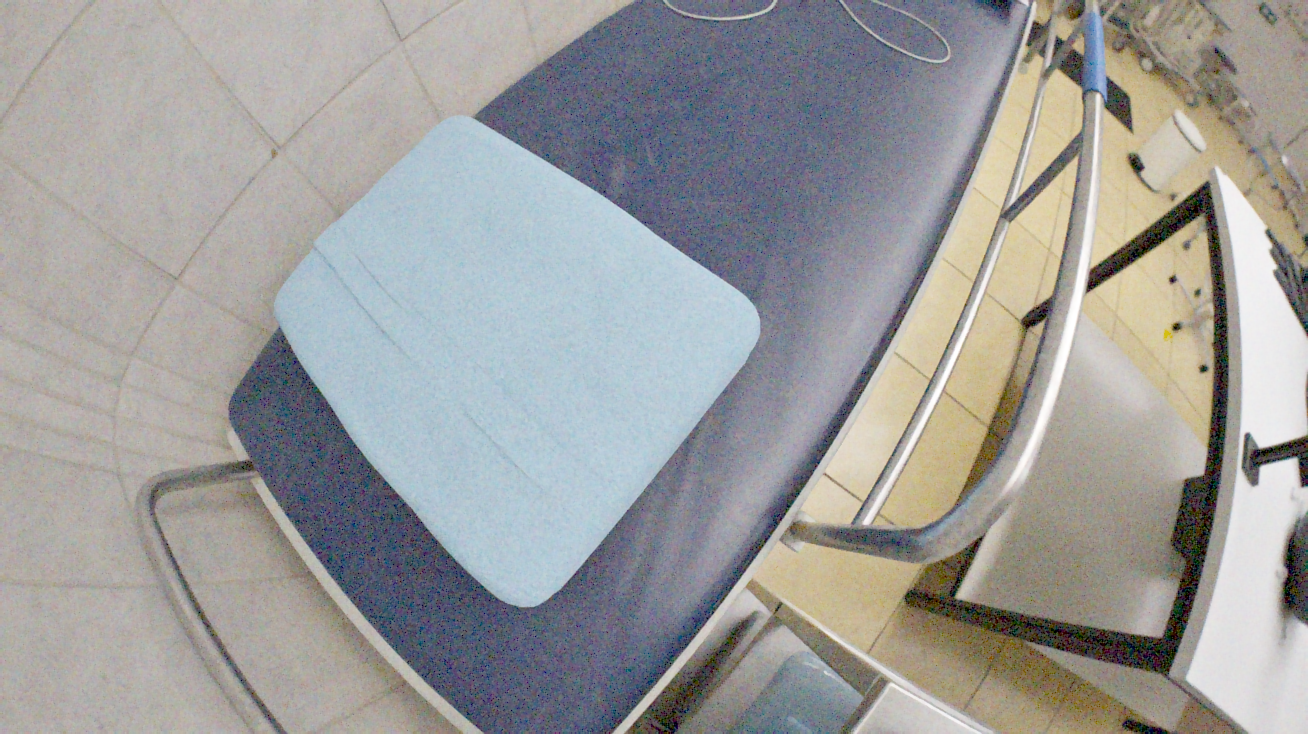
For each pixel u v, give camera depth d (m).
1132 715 0.854
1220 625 0.251
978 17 0.632
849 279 0.448
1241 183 1.742
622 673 0.343
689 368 0.332
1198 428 1.177
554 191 0.378
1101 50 0.294
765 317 0.434
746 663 0.604
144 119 0.221
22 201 0.124
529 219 0.365
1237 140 1.970
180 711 0.170
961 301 1.326
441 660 0.340
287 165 0.419
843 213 0.471
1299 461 0.296
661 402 0.325
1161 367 1.261
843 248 0.458
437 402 0.321
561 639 0.351
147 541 0.241
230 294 0.435
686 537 0.376
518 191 0.378
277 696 0.280
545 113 0.513
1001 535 0.894
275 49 0.312
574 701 0.334
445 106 0.580
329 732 0.295
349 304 0.350
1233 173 1.763
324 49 0.364
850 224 0.467
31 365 0.177
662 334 0.337
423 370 0.328
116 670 0.138
